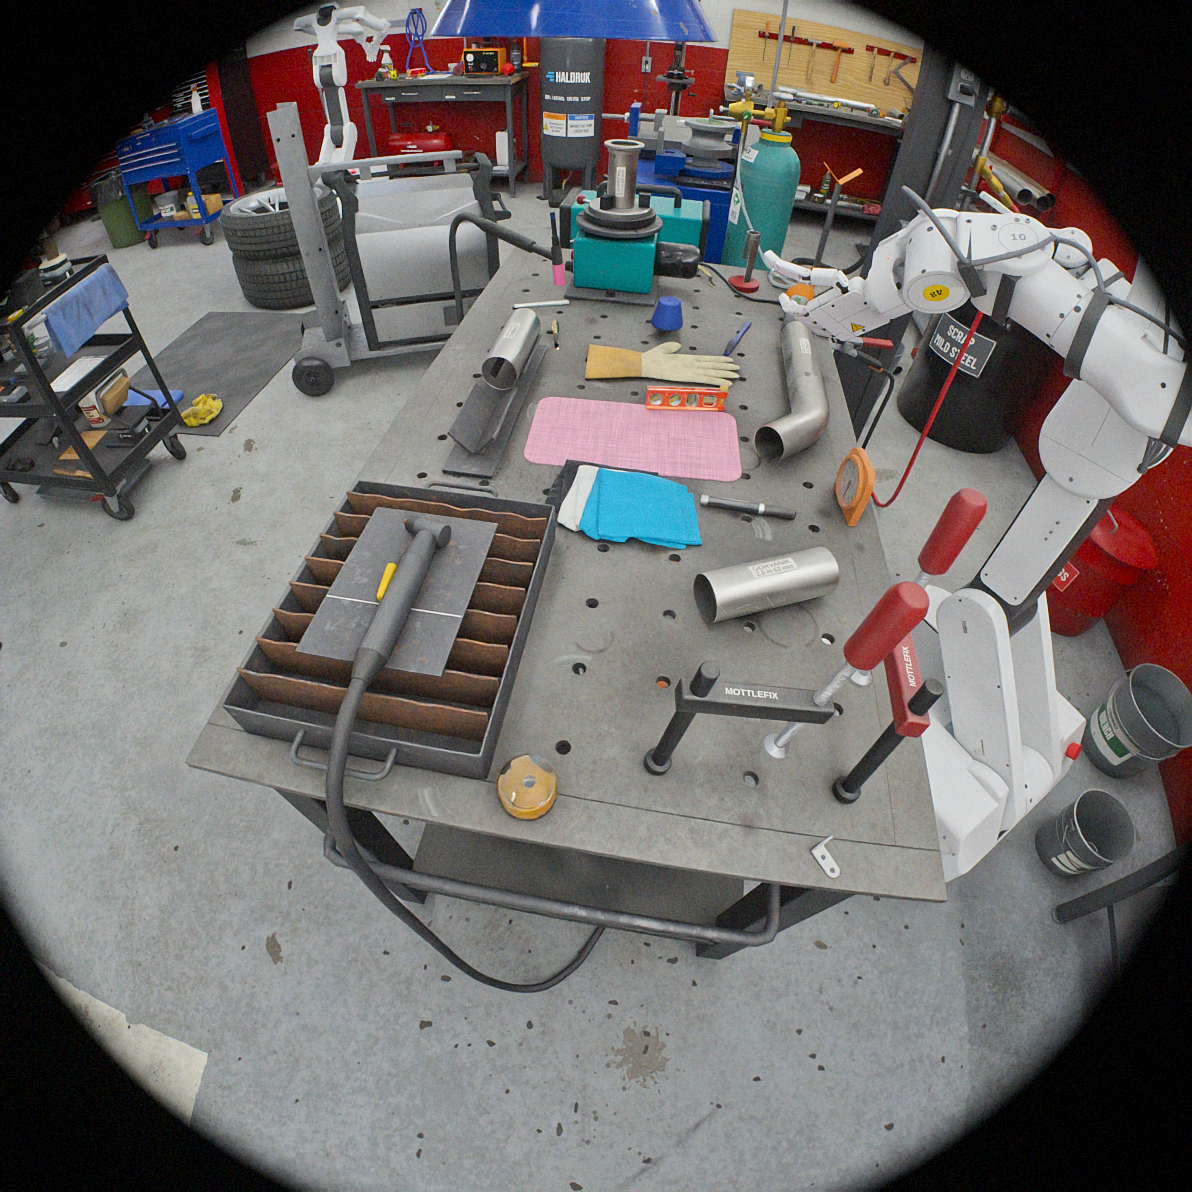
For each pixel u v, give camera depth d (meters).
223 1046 1.057
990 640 1.011
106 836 1.317
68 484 1.864
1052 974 1.167
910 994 1.167
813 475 0.902
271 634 0.626
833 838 0.549
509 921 1.262
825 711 0.471
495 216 2.264
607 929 1.259
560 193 4.655
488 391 1.010
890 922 1.268
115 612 1.763
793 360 1.036
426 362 2.765
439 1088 1.048
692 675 0.662
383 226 2.181
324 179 3.738
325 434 2.380
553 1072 1.077
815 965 1.212
